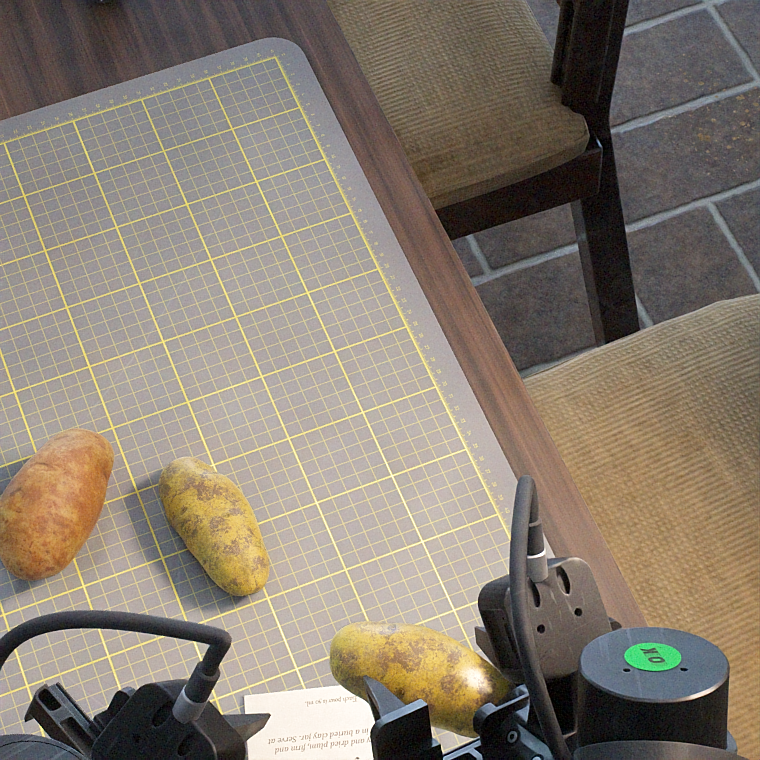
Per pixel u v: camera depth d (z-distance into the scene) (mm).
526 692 958
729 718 1516
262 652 1241
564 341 2273
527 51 1869
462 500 1294
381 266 1392
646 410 1660
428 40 1874
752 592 1571
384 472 1306
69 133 1460
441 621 1249
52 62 1501
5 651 830
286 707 1219
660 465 1633
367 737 1207
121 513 1295
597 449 1643
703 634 1554
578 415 1662
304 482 1303
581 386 1680
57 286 1389
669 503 1616
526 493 878
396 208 1422
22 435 1327
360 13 1899
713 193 2377
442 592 1260
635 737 846
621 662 867
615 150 2415
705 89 2461
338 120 1465
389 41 1877
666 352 1693
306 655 1239
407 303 1375
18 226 1417
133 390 1343
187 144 1452
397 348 1356
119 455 1317
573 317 2290
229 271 1393
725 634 1553
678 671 859
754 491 1617
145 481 1307
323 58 1497
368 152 1449
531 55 1868
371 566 1270
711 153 2409
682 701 840
